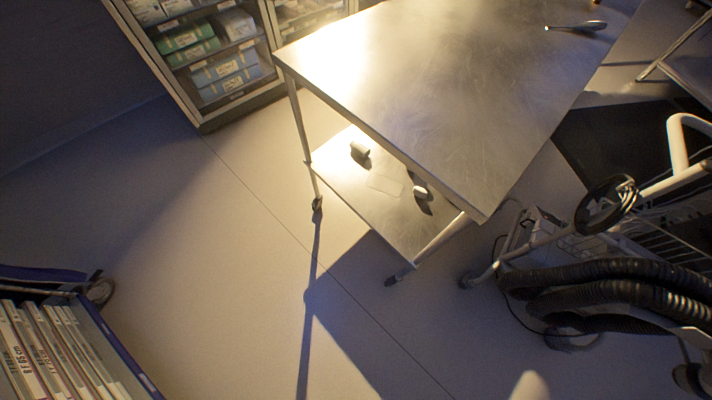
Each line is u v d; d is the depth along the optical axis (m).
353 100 0.481
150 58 1.042
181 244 1.198
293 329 1.020
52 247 1.171
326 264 1.161
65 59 1.287
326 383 0.926
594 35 0.650
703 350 0.392
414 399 0.902
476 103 0.484
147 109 1.689
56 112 1.411
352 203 0.855
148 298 1.066
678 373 0.527
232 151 1.499
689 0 2.862
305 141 0.836
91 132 1.577
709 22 2.755
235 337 1.000
